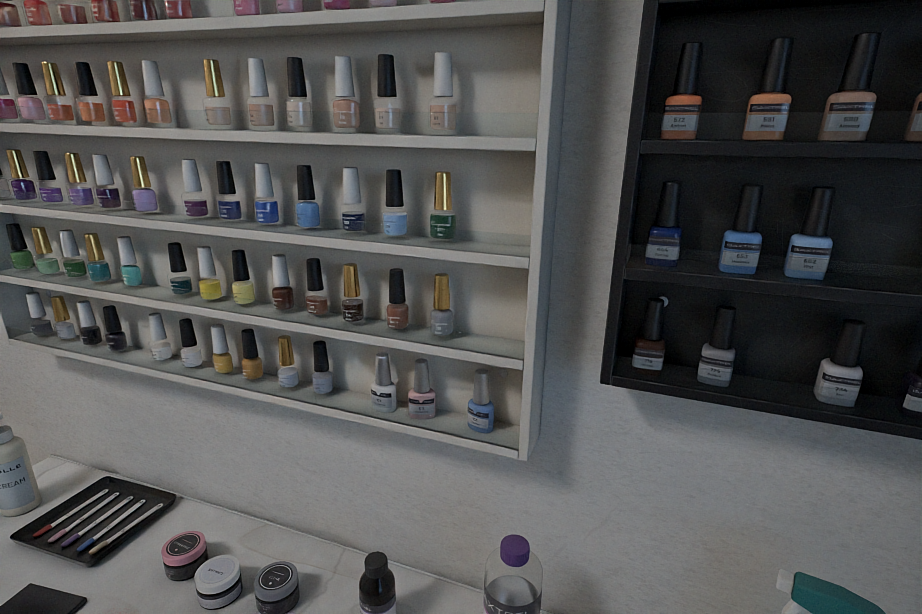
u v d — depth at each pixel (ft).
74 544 2.799
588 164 1.801
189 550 2.588
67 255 2.722
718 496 2.008
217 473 3.055
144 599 2.492
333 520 2.828
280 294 2.293
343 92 1.904
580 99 1.747
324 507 2.821
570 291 1.963
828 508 1.877
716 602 2.154
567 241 1.909
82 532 2.865
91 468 3.412
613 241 1.851
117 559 2.715
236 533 2.885
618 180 1.783
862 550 1.882
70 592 2.530
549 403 2.142
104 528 2.906
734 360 1.702
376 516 2.702
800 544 1.954
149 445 3.202
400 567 2.674
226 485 3.060
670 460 2.032
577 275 1.935
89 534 2.865
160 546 2.797
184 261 2.500
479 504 2.436
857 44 1.365
